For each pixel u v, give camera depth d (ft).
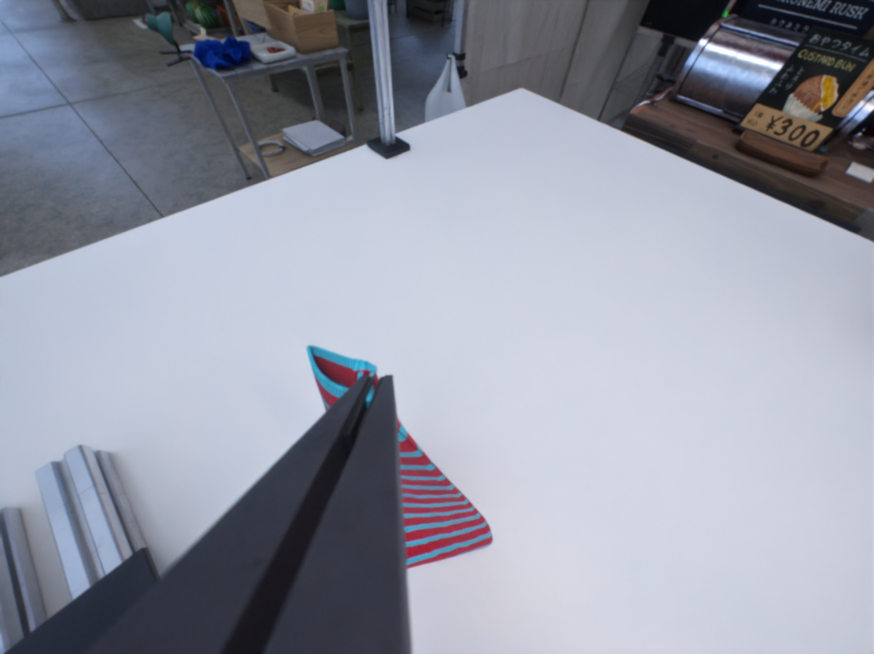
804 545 0.940
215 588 0.164
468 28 3.993
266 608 0.173
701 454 1.072
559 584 0.844
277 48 4.614
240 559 0.178
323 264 1.434
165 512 0.868
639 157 2.246
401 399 1.102
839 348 1.384
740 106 3.122
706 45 3.123
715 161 2.963
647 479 1.013
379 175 1.872
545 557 0.876
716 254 1.690
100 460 0.892
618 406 1.149
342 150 5.995
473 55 4.386
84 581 0.705
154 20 4.032
